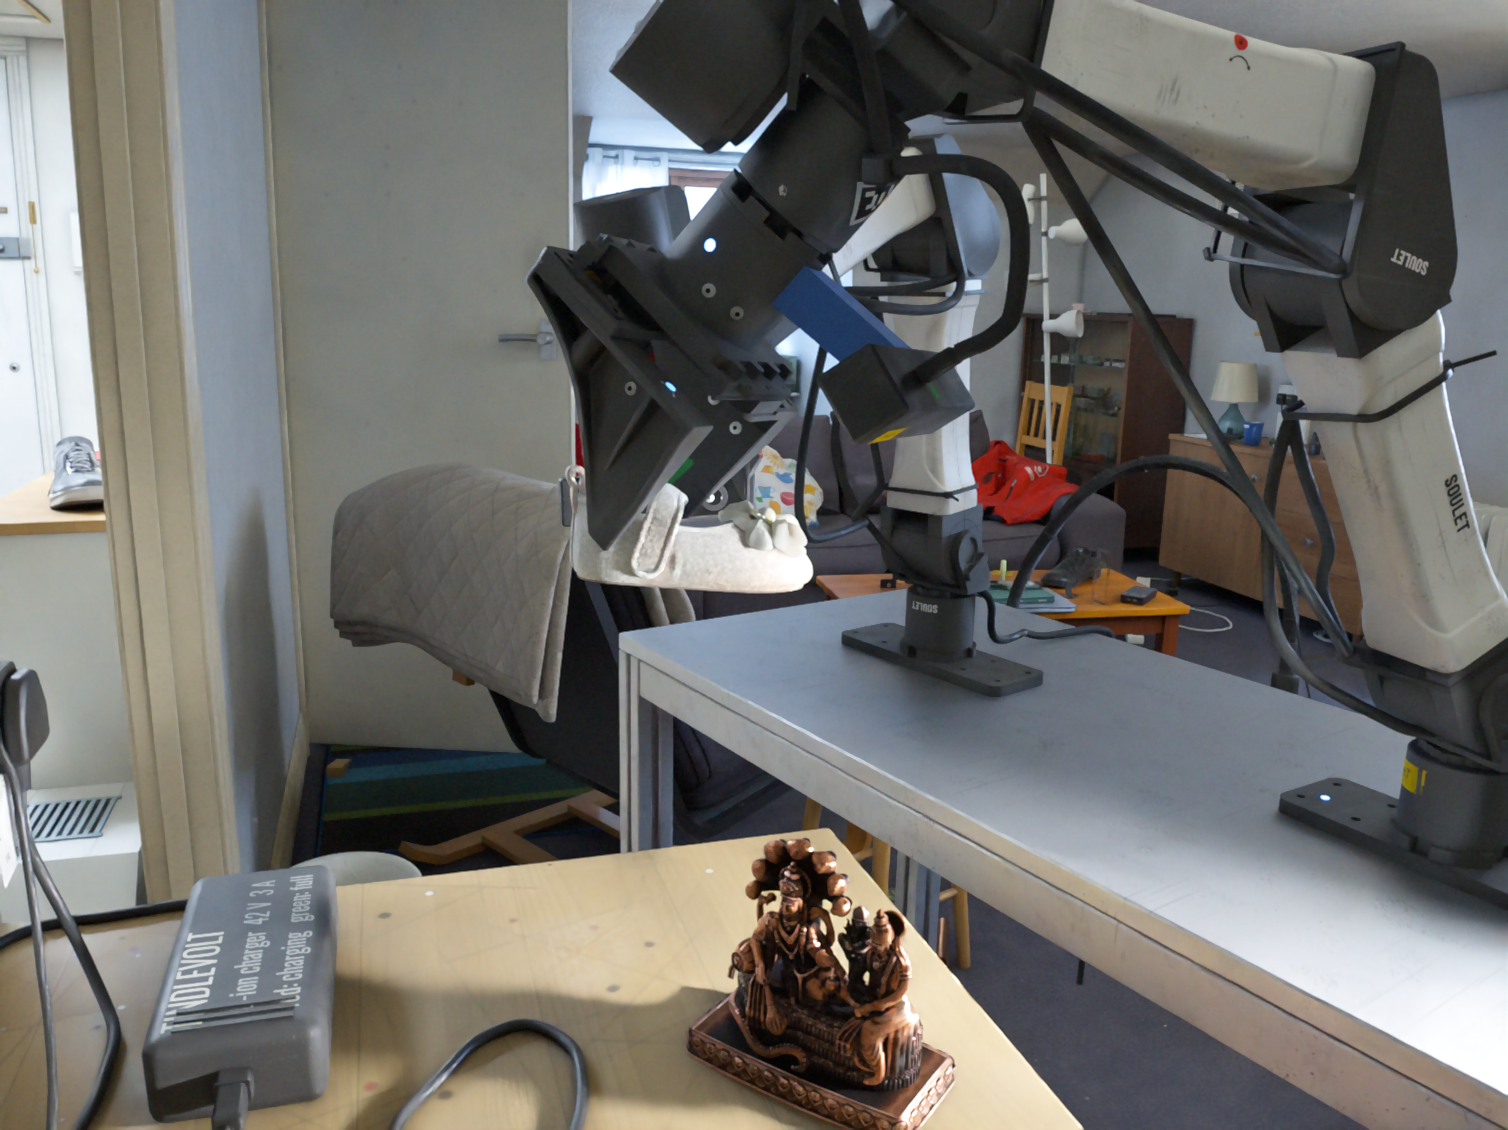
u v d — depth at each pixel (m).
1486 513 3.872
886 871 2.026
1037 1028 2.015
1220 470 2.441
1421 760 0.674
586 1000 0.590
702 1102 0.515
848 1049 0.502
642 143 6.587
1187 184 5.594
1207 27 0.502
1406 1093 0.516
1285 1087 1.861
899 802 0.806
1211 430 0.569
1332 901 0.641
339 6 2.771
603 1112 0.507
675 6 0.426
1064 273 6.454
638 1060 0.543
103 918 0.645
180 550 1.580
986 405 6.480
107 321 1.493
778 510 4.222
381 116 2.823
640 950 0.637
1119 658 1.090
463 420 2.976
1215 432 0.570
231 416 2.033
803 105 0.460
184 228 1.534
